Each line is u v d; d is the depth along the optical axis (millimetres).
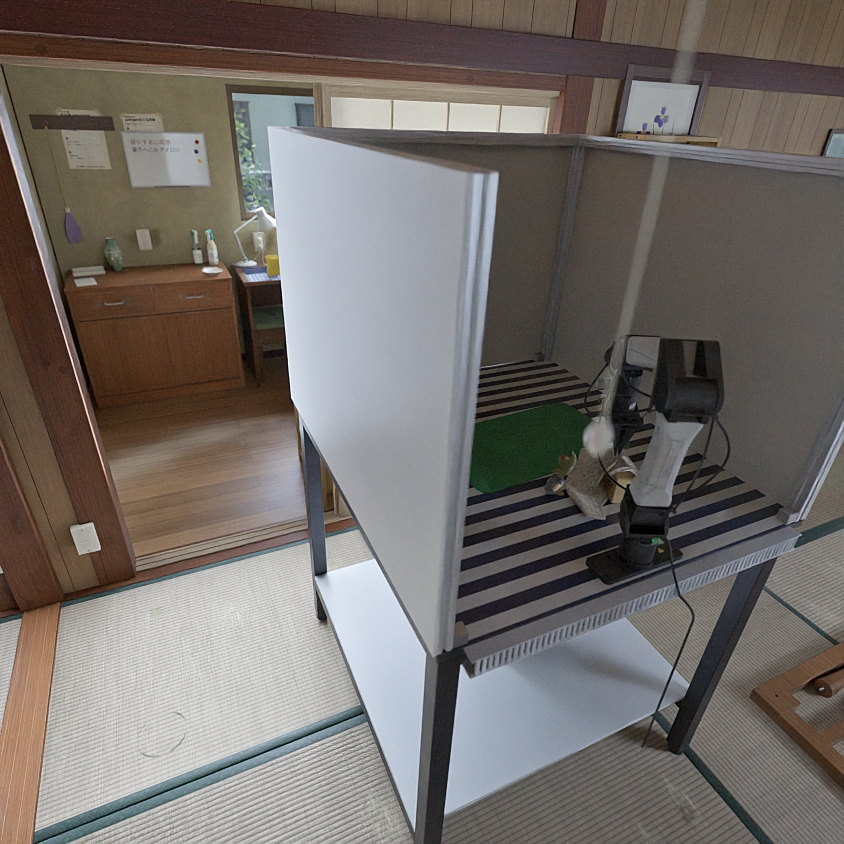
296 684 1864
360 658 1688
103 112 3123
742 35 2276
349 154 842
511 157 1610
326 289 1096
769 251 1223
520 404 1696
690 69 2222
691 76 2233
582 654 1732
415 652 1714
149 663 1910
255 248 3772
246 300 3516
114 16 1434
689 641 2081
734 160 1227
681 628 2132
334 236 985
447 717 1030
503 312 1854
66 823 1483
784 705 1818
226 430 3265
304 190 1114
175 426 3281
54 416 1835
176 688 1834
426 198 637
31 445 1855
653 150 1415
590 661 1711
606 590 1047
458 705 1568
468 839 1489
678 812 1567
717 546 1167
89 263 3431
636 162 1507
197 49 1551
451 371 657
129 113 3173
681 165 1383
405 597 982
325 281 1092
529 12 1882
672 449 957
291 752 1669
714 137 2247
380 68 1767
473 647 928
